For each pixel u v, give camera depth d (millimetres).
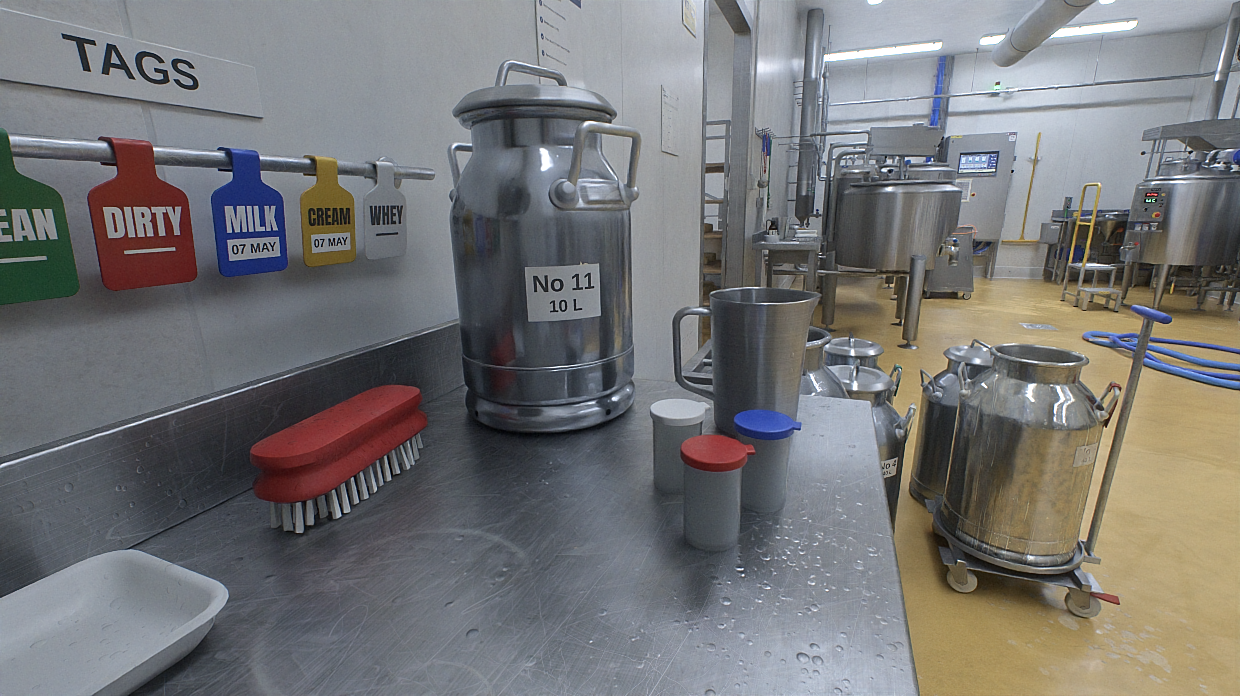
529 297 592
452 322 801
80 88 439
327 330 678
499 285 595
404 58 760
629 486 522
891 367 3918
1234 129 5299
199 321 539
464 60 879
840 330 5082
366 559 420
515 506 490
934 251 4297
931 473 2077
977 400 1586
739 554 417
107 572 379
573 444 617
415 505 495
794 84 6338
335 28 655
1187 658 1404
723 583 386
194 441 478
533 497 505
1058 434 1446
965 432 1625
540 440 629
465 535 448
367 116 709
